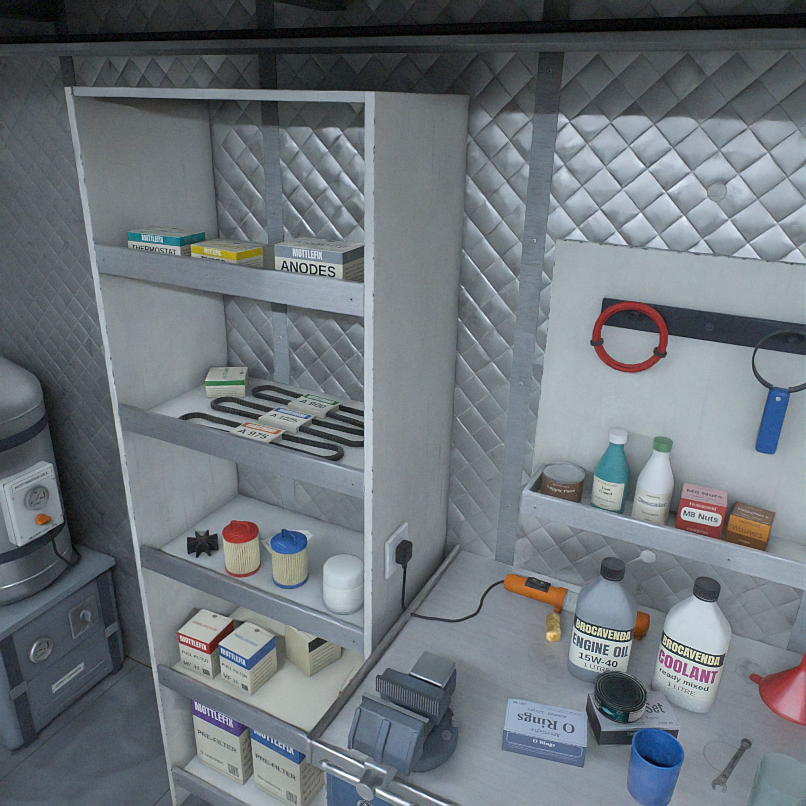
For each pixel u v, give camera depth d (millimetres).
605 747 1161
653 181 1208
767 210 1145
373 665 1320
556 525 1526
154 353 1572
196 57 1544
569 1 1173
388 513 1343
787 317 1169
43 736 2209
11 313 2159
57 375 2158
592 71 1193
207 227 1642
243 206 1622
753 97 1101
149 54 1556
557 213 1300
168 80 1599
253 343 1749
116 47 1418
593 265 1286
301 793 1832
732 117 1123
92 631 2321
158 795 2031
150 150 1451
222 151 1597
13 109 1857
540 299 1371
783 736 1188
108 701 2341
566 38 1036
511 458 1519
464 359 1492
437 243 1299
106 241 1399
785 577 1186
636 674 1311
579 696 1260
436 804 1052
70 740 2197
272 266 1407
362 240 1508
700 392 1275
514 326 1415
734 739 1181
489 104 1290
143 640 2442
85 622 2275
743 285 1184
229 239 1663
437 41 1123
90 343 2035
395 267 1169
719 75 1112
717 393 1262
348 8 1351
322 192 1514
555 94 1231
